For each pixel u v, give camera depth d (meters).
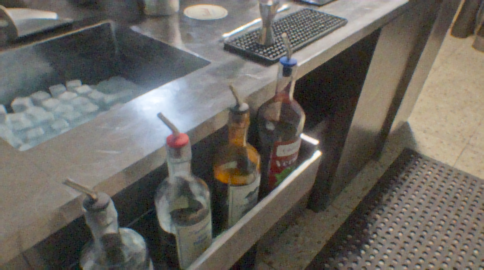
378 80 1.202
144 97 0.600
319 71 1.169
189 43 0.766
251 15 0.905
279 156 0.685
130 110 0.570
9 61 0.715
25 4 0.821
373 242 1.430
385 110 1.503
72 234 0.485
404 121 2.011
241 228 0.607
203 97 0.608
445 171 1.766
